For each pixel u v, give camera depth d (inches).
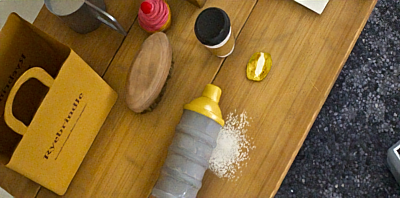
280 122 58.78
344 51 59.02
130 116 61.43
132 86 59.13
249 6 61.50
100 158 61.14
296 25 60.31
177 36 62.19
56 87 53.51
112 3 64.13
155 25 61.13
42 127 54.13
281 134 58.55
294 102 58.91
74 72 54.74
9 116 50.01
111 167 60.77
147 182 59.87
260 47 60.51
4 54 56.38
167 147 60.19
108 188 60.42
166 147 60.21
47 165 56.96
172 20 62.61
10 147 62.41
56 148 57.05
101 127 61.74
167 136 60.40
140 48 59.89
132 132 61.08
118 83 62.31
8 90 58.76
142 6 59.98
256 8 61.34
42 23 65.12
